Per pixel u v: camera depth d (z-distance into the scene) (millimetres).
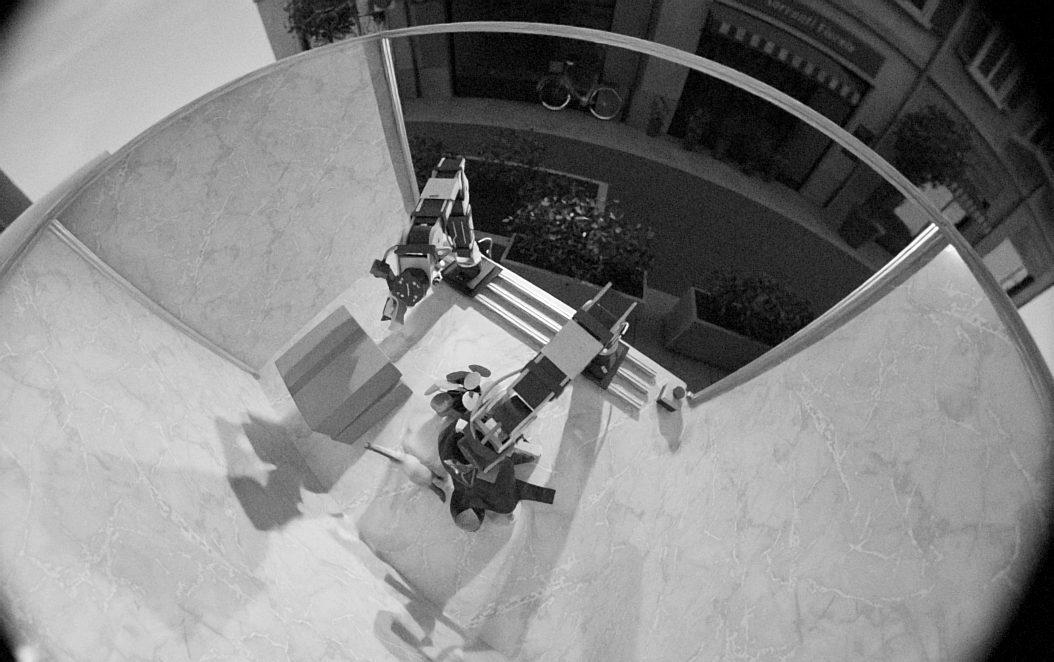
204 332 581
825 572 137
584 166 3330
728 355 1663
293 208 658
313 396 569
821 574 139
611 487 669
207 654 91
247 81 349
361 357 628
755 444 406
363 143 716
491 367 856
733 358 1665
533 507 646
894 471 124
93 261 242
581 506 645
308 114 527
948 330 104
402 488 661
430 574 546
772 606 165
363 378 601
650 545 497
